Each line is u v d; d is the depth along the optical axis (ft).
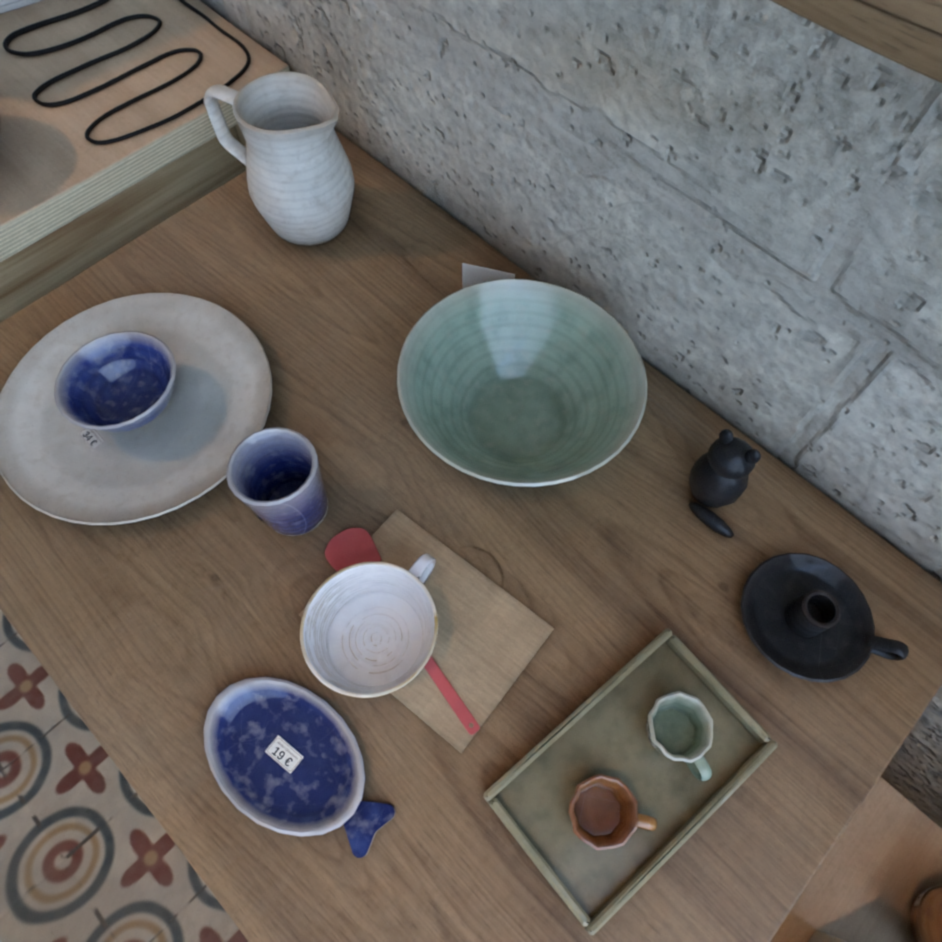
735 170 1.674
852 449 2.003
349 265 2.548
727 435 1.862
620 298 2.288
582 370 2.214
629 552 2.089
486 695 1.888
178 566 2.042
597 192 2.044
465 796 1.794
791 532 2.128
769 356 1.995
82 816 3.946
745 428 2.283
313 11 2.470
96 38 2.822
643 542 2.104
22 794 3.991
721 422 2.292
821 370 1.894
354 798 1.738
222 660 1.929
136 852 3.874
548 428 2.228
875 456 1.960
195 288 2.488
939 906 2.148
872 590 2.054
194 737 1.841
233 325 2.349
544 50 1.839
